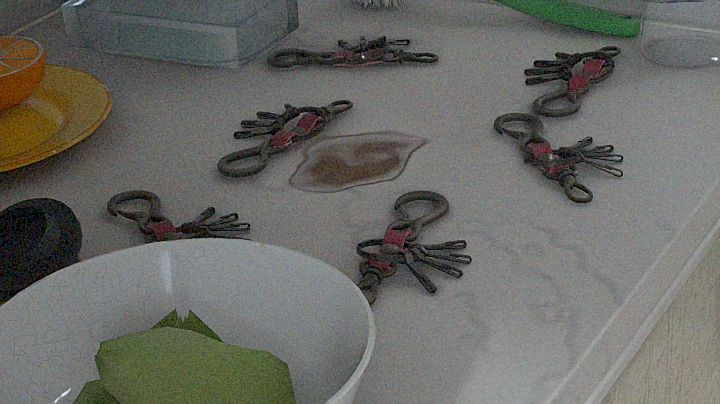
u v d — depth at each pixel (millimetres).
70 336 674
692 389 1055
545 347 708
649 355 940
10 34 1154
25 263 772
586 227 814
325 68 1051
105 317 685
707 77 991
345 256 802
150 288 693
